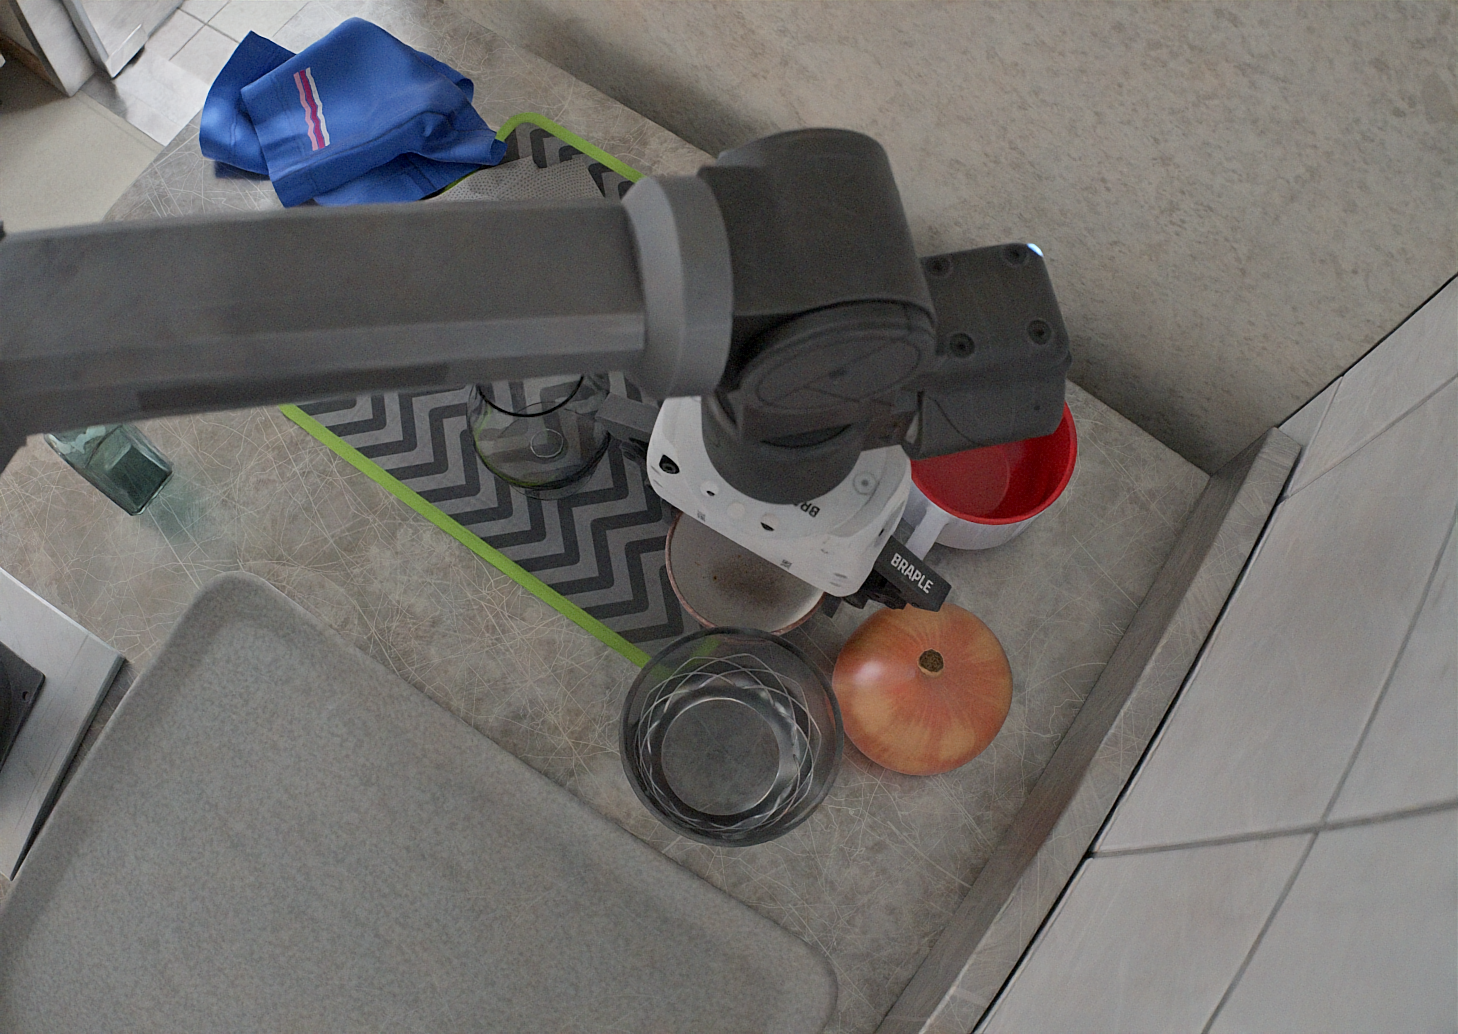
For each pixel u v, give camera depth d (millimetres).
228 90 680
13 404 244
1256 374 649
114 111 1721
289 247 266
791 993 559
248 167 679
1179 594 569
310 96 690
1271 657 458
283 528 625
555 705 607
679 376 297
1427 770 280
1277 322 602
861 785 603
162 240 257
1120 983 389
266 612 594
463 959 555
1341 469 509
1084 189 615
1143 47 506
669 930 566
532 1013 550
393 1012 545
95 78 1739
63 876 550
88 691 583
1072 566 643
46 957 535
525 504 633
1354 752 335
